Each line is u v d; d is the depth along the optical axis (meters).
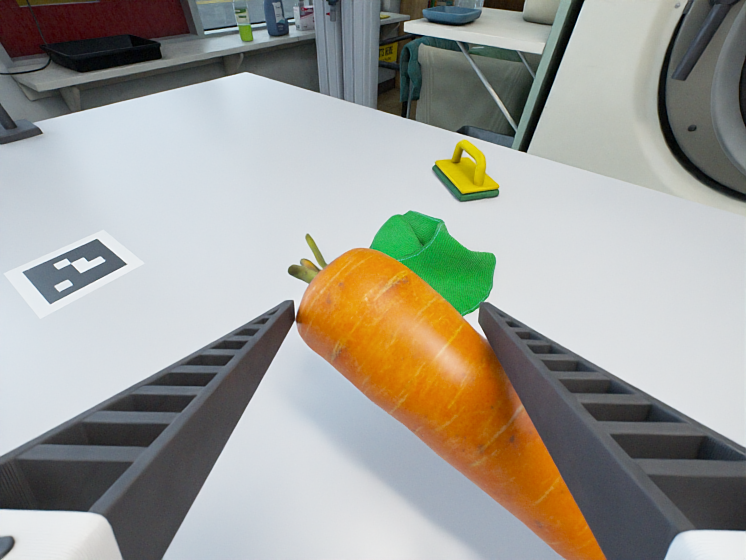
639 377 0.274
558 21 0.606
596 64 0.603
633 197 0.484
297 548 0.188
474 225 0.419
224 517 0.197
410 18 2.915
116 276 0.333
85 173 0.473
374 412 0.245
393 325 0.128
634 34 0.554
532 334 0.113
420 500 0.207
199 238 0.380
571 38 0.603
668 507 0.050
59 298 0.310
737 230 0.433
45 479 0.061
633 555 0.055
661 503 0.051
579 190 0.492
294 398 0.251
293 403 0.248
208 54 1.597
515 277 0.354
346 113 0.682
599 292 0.343
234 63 1.816
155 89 1.663
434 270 0.339
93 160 0.500
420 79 1.350
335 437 0.232
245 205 0.431
